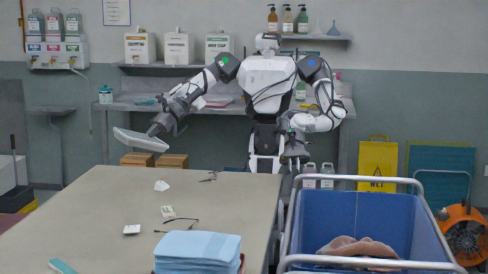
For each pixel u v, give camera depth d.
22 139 4.575
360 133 4.190
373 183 3.978
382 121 4.145
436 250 1.841
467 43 3.923
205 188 2.221
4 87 4.482
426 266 1.533
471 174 3.927
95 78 4.365
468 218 3.212
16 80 4.452
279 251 2.894
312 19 4.030
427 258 1.980
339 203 2.308
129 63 4.017
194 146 4.394
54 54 4.223
